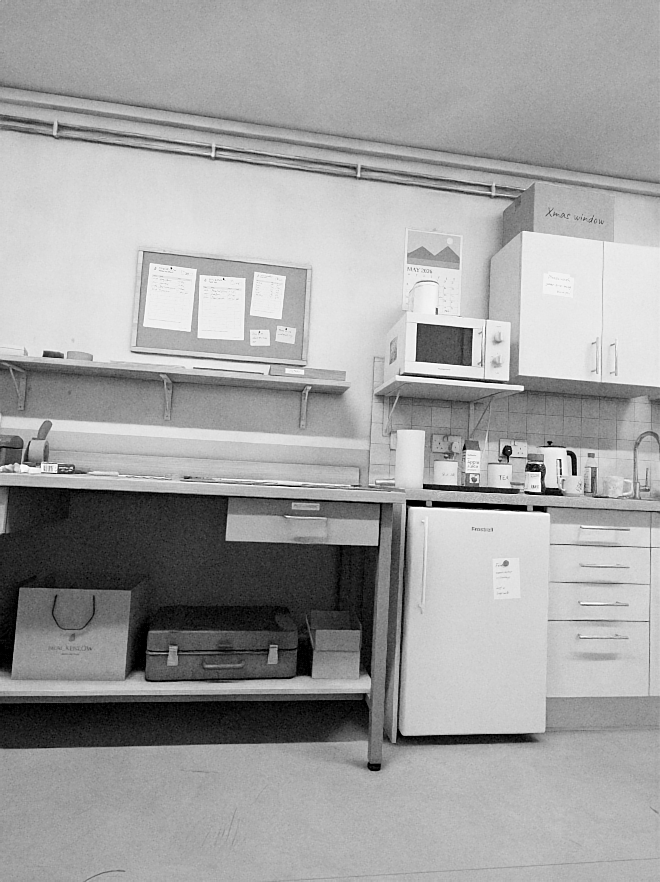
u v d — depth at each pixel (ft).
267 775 5.423
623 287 7.998
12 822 4.519
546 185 7.949
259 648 6.099
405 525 6.496
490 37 6.459
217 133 8.301
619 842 4.672
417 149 8.658
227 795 5.053
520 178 9.045
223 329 8.091
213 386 8.055
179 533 7.850
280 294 8.256
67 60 7.184
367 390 8.414
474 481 7.990
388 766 5.713
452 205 8.826
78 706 6.742
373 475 8.317
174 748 5.851
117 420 7.815
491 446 8.642
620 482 7.324
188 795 5.021
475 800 5.181
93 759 5.549
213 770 5.462
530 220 7.958
